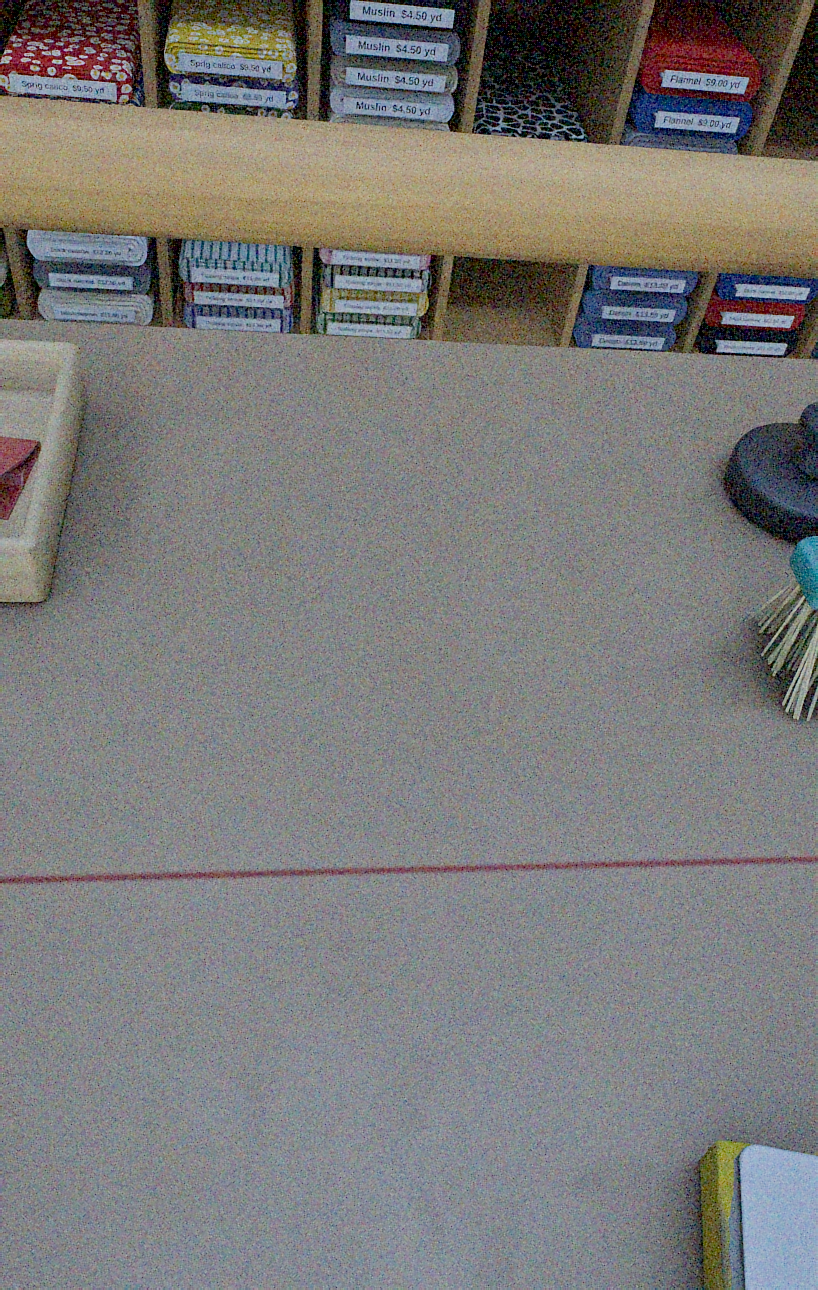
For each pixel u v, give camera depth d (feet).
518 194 1.716
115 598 1.285
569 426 1.636
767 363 1.830
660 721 1.254
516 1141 0.914
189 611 1.285
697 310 6.441
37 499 1.243
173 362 1.628
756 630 1.378
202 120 1.652
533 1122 0.927
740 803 1.187
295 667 1.245
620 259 1.825
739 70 5.454
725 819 1.170
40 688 1.181
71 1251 0.821
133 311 6.078
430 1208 0.871
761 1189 0.839
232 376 1.621
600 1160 0.912
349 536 1.409
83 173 1.619
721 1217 0.833
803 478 1.502
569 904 1.076
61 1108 0.890
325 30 5.943
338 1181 0.877
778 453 1.538
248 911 1.030
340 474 1.493
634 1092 0.955
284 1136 0.895
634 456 1.603
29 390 1.499
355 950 1.015
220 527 1.391
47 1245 0.822
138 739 1.150
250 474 1.471
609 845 1.129
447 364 1.712
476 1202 0.878
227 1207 0.854
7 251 5.969
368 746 1.180
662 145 5.688
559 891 1.084
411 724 1.208
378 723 1.203
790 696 1.306
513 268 7.209
